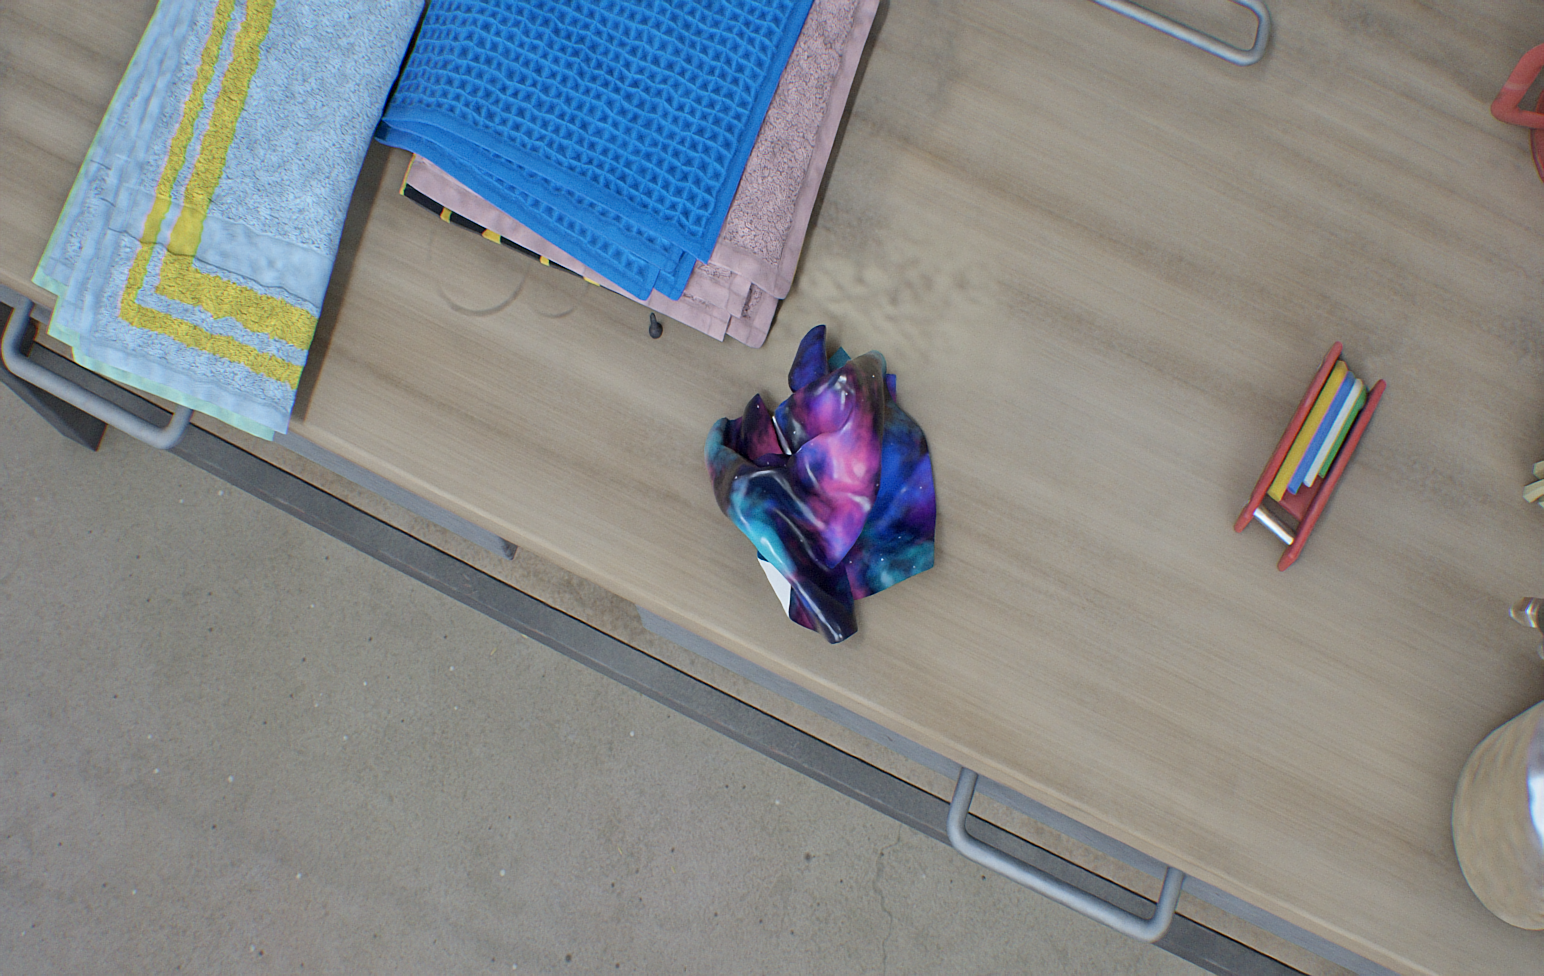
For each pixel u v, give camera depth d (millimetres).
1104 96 1064
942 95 1066
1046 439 1021
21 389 1809
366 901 1884
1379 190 1049
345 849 1896
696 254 1007
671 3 1034
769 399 1029
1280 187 1051
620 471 1022
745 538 1013
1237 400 1024
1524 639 992
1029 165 1056
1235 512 1011
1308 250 1042
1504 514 1008
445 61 1034
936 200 1052
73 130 1073
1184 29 1037
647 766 1909
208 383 1005
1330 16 1073
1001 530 1011
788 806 1898
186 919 1883
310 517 1747
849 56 1048
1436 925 961
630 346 1037
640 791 1904
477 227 1044
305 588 1955
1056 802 993
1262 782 979
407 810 1904
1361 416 992
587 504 1018
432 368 1037
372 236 1054
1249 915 1115
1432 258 1040
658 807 1900
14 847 1901
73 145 1071
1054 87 1066
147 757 1919
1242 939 1643
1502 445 1016
